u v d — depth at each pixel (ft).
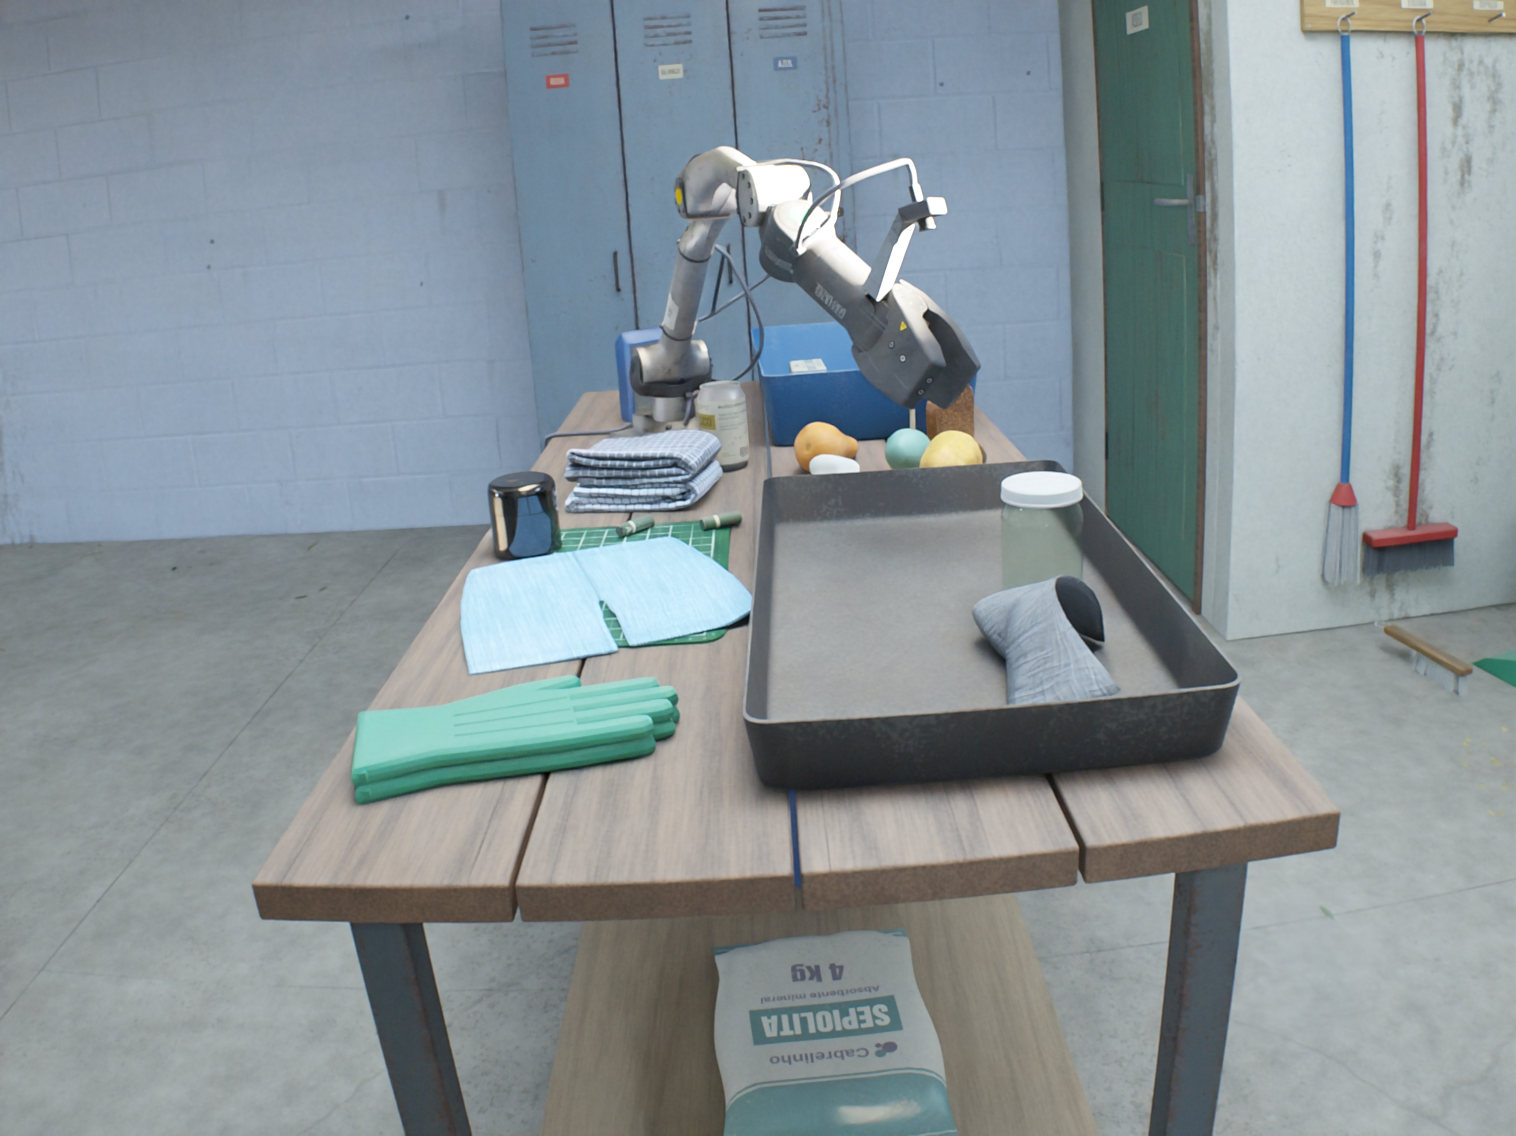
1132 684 2.843
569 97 11.151
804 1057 3.845
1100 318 12.049
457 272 13.116
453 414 13.422
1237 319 8.448
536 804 2.539
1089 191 12.074
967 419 5.417
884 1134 3.610
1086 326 12.610
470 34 12.618
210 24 12.553
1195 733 2.429
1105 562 3.538
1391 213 8.295
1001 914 4.988
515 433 13.467
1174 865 2.199
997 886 2.202
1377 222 8.308
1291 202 8.282
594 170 11.285
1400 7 7.934
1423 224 8.193
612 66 11.098
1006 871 2.196
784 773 2.475
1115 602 3.366
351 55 12.643
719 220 4.992
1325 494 8.709
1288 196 8.273
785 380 5.503
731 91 11.151
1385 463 8.665
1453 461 8.667
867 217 13.029
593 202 11.344
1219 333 8.805
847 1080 3.720
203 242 13.027
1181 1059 2.490
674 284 5.340
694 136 11.229
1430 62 8.076
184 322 13.202
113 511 13.644
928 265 13.124
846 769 2.469
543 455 5.768
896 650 3.186
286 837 2.380
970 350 3.889
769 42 11.063
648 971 4.775
